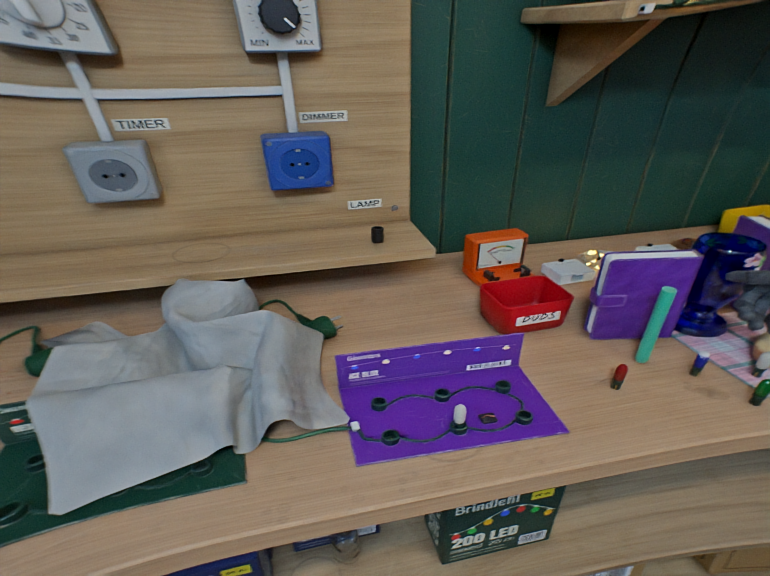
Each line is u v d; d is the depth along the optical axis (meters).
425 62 0.722
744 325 0.700
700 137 0.907
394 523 0.842
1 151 0.638
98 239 0.728
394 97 0.702
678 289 0.623
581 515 0.854
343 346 0.665
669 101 0.851
